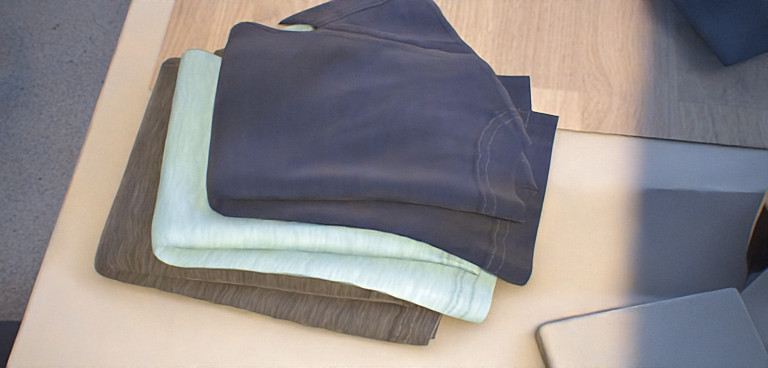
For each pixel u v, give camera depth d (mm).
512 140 519
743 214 511
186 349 469
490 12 580
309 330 474
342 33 549
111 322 476
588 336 460
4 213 1586
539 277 490
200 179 488
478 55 563
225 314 478
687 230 505
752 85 553
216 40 567
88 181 518
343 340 472
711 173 524
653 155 530
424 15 569
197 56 530
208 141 500
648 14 581
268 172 476
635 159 528
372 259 472
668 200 515
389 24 560
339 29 552
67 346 469
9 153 1646
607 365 452
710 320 465
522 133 524
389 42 545
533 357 468
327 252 469
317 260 467
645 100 547
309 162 484
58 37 1779
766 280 491
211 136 493
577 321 464
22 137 1663
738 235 504
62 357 466
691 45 568
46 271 490
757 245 463
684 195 517
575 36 571
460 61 546
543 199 512
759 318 480
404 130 499
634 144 533
